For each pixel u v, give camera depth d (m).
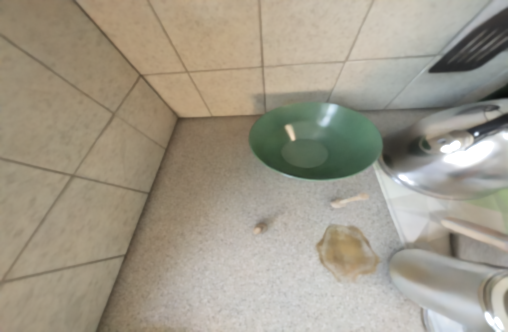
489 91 0.356
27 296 0.179
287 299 0.249
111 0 0.224
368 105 0.407
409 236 0.276
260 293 0.256
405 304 0.235
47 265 0.195
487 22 0.202
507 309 0.133
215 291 0.262
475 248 0.257
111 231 0.273
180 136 0.441
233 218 0.318
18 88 0.174
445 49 0.269
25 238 0.178
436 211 0.292
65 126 0.213
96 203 0.250
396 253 0.255
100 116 0.258
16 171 0.172
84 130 0.235
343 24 0.244
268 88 0.363
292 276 0.263
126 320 0.254
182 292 0.265
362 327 0.227
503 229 0.269
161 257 0.294
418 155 0.271
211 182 0.362
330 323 0.232
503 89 0.317
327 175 0.299
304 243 0.285
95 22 0.249
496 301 0.137
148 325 0.248
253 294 0.256
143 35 0.265
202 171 0.379
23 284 0.176
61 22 0.210
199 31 0.257
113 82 0.279
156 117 0.384
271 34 0.259
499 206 0.287
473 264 0.177
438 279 0.182
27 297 0.179
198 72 0.329
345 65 0.307
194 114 0.459
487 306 0.139
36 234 0.187
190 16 0.239
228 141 0.417
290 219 0.308
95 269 0.248
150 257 0.296
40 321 0.189
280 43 0.272
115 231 0.280
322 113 0.356
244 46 0.278
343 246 0.277
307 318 0.236
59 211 0.207
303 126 0.383
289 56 0.293
